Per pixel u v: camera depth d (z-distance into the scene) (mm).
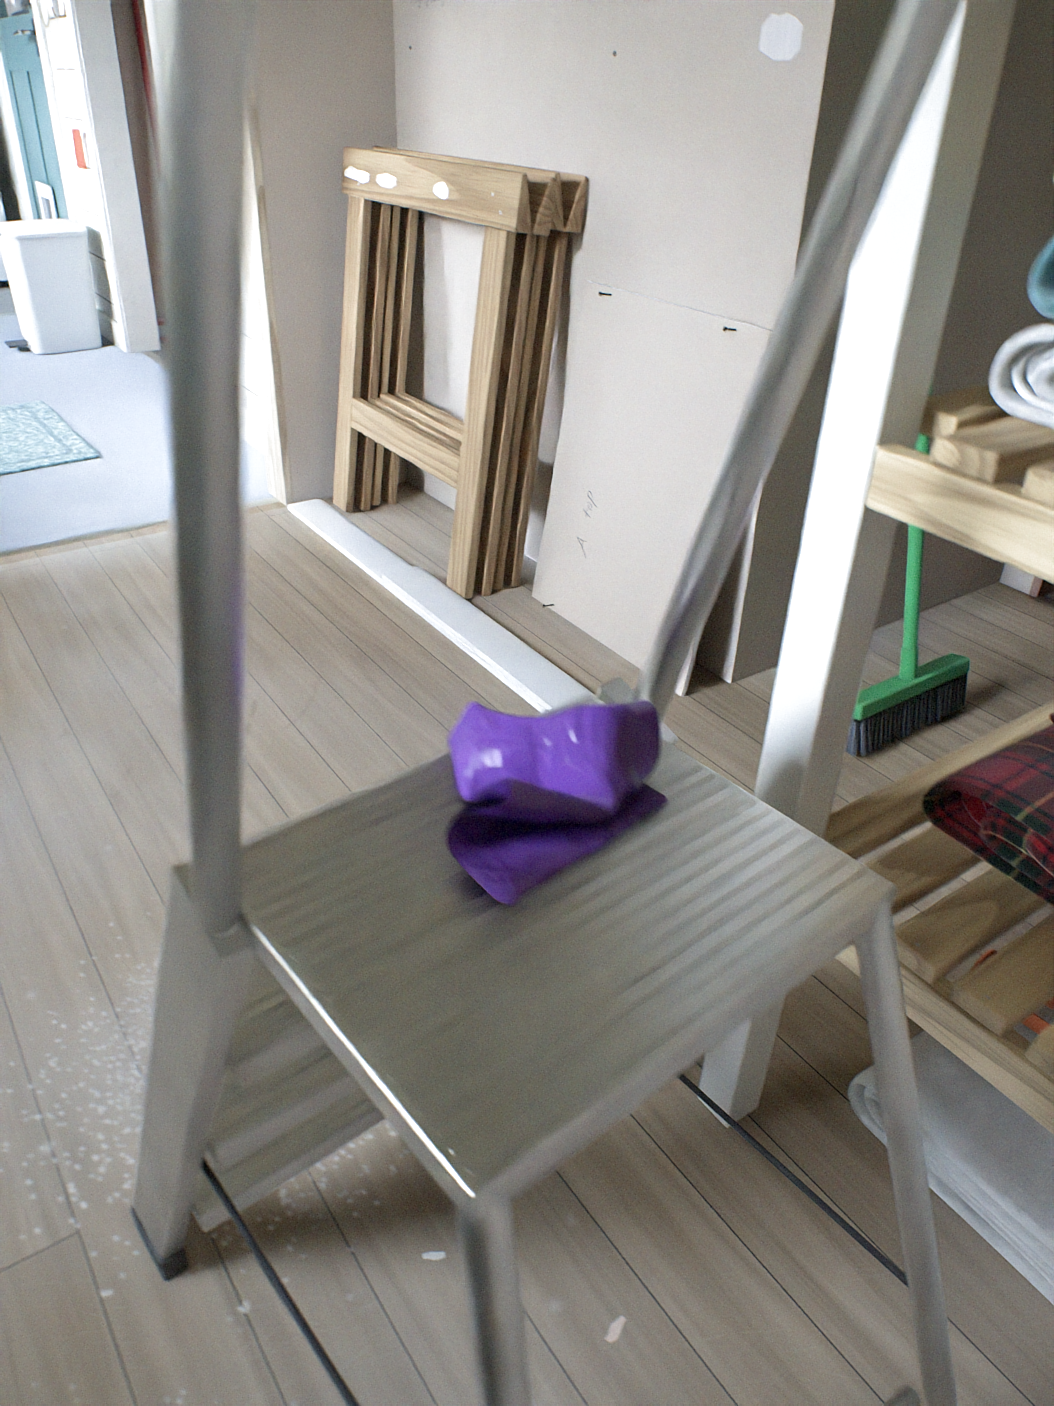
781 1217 930
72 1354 810
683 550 1652
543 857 541
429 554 2175
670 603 609
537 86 1722
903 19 393
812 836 574
